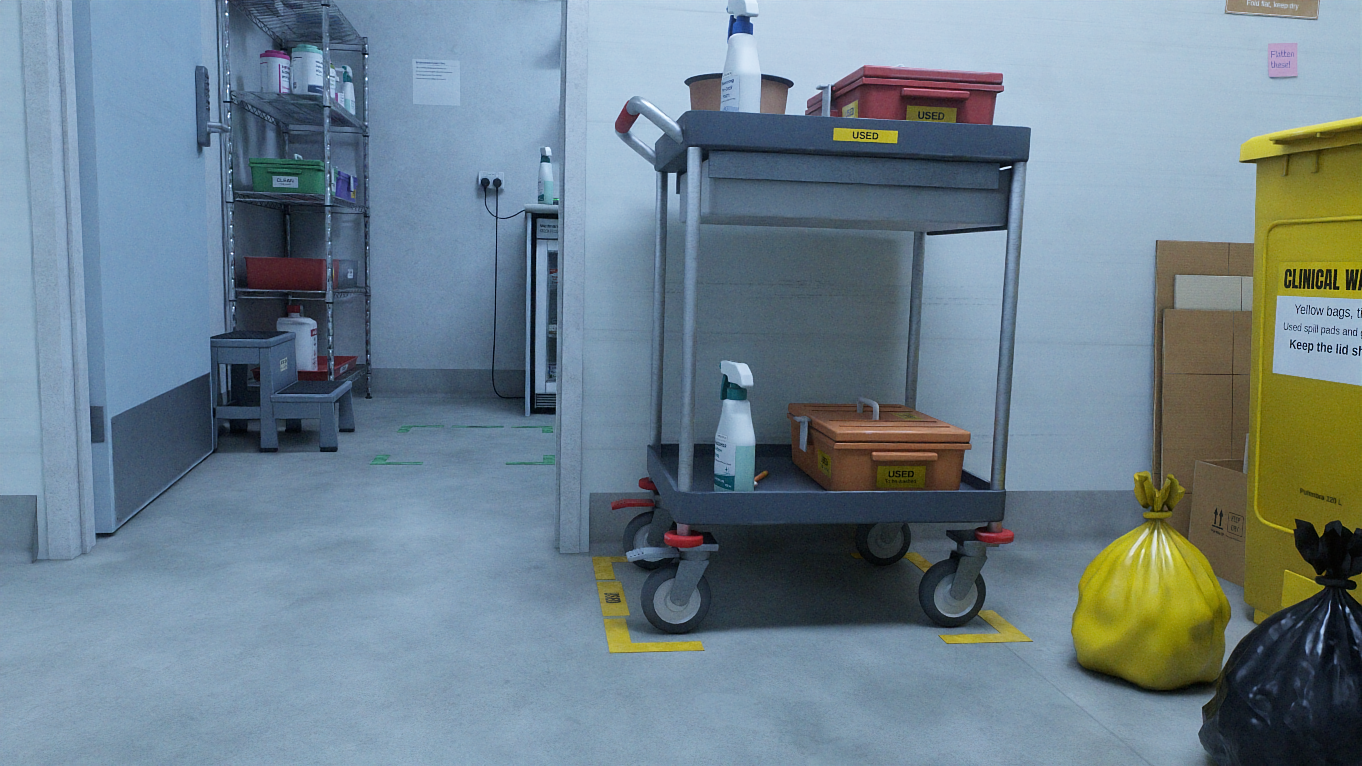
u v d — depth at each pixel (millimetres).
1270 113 2326
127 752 1277
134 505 2393
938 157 1668
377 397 4635
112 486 2240
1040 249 2289
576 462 2190
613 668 1587
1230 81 2303
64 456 2040
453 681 1521
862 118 1638
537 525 2444
